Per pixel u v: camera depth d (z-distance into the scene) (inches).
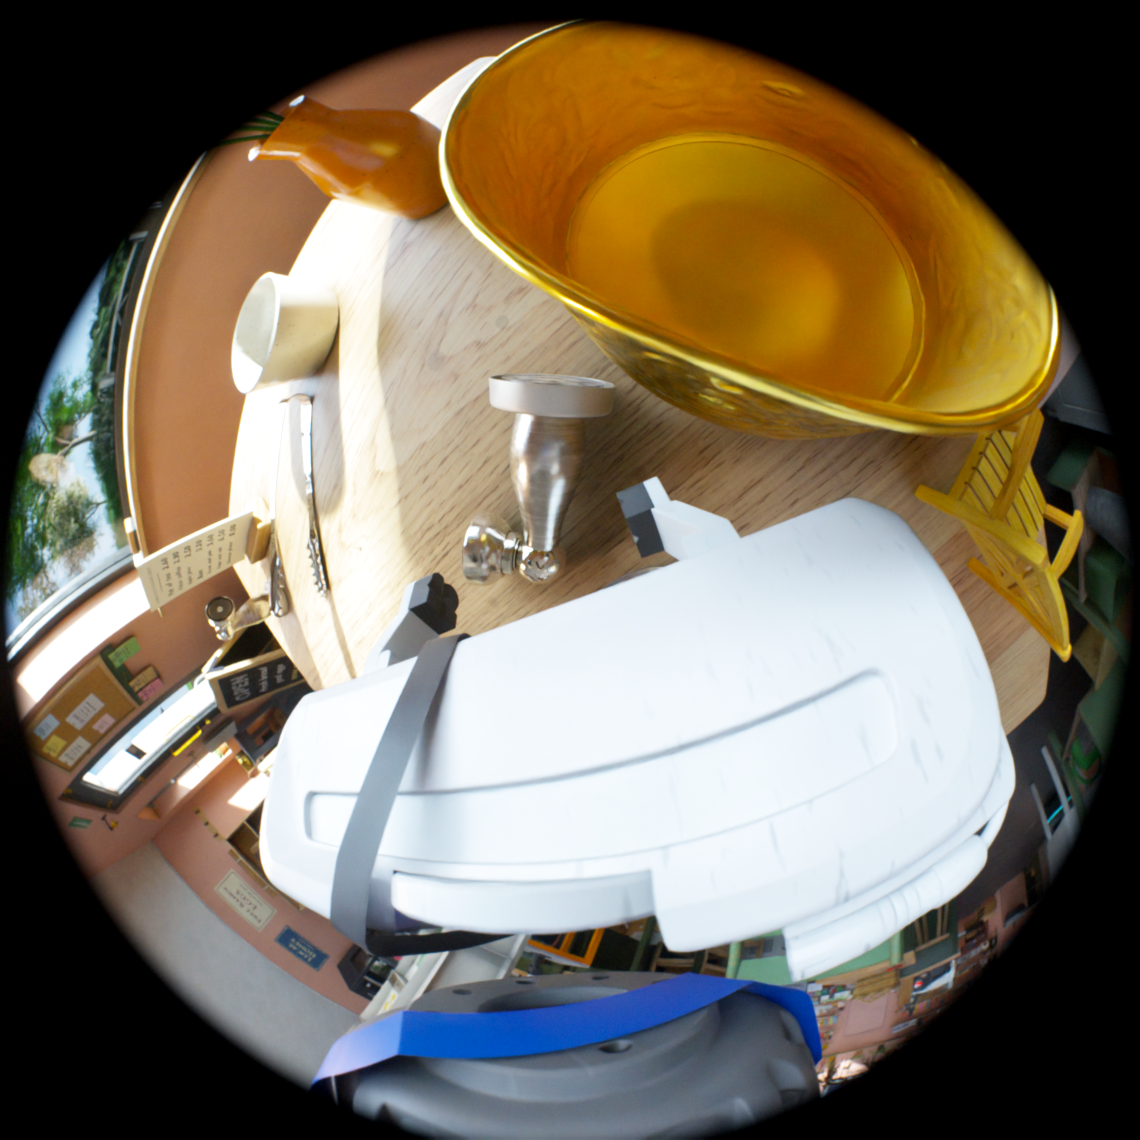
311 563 11.02
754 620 2.32
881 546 2.11
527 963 59.41
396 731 2.77
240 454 10.69
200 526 26.90
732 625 2.37
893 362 3.11
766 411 2.52
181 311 8.24
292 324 5.23
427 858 2.20
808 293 3.62
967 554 4.05
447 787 2.47
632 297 4.52
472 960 23.69
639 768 2.14
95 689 13.99
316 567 10.78
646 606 2.78
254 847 73.13
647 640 2.60
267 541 11.74
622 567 7.04
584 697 2.53
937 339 2.12
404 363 6.66
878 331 3.13
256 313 5.44
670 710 2.21
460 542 8.14
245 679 37.66
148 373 9.07
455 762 2.60
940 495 3.50
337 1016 39.38
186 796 60.33
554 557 6.60
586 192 3.24
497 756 2.50
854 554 2.20
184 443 17.83
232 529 9.64
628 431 5.90
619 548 6.89
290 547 11.28
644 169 2.91
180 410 15.00
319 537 10.21
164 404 12.77
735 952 15.52
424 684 3.12
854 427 2.30
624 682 2.47
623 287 4.44
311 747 3.41
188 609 32.33
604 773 2.21
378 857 2.21
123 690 20.68
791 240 3.19
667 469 5.96
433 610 4.92
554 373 5.85
